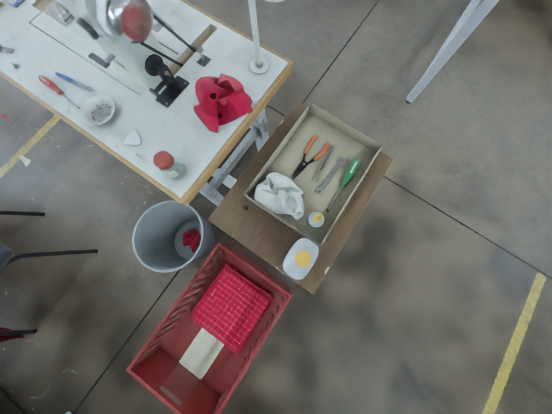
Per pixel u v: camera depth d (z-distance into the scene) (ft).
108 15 1.706
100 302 4.246
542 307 4.292
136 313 4.209
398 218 4.648
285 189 2.617
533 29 5.761
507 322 4.228
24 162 4.847
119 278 4.344
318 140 2.785
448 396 3.955
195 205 4.673
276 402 3.914
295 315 4.224
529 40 5.682
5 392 3.900
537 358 4.099
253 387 3.961
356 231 4.582
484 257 4.489
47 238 4.500
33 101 5.180
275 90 2.556
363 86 5.343
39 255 3.483
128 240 4.504
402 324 4.206
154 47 2.298
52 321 4.167
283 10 5.829
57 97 2.423
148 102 2.419
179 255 4.415
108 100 2.372
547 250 4.529
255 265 4.059
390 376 4.016
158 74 2.265
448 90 5.338
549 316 4.257
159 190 4.738
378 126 5.112
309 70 5.430
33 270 4.363
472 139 5.060
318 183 2.665
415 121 5.148
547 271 4.439
